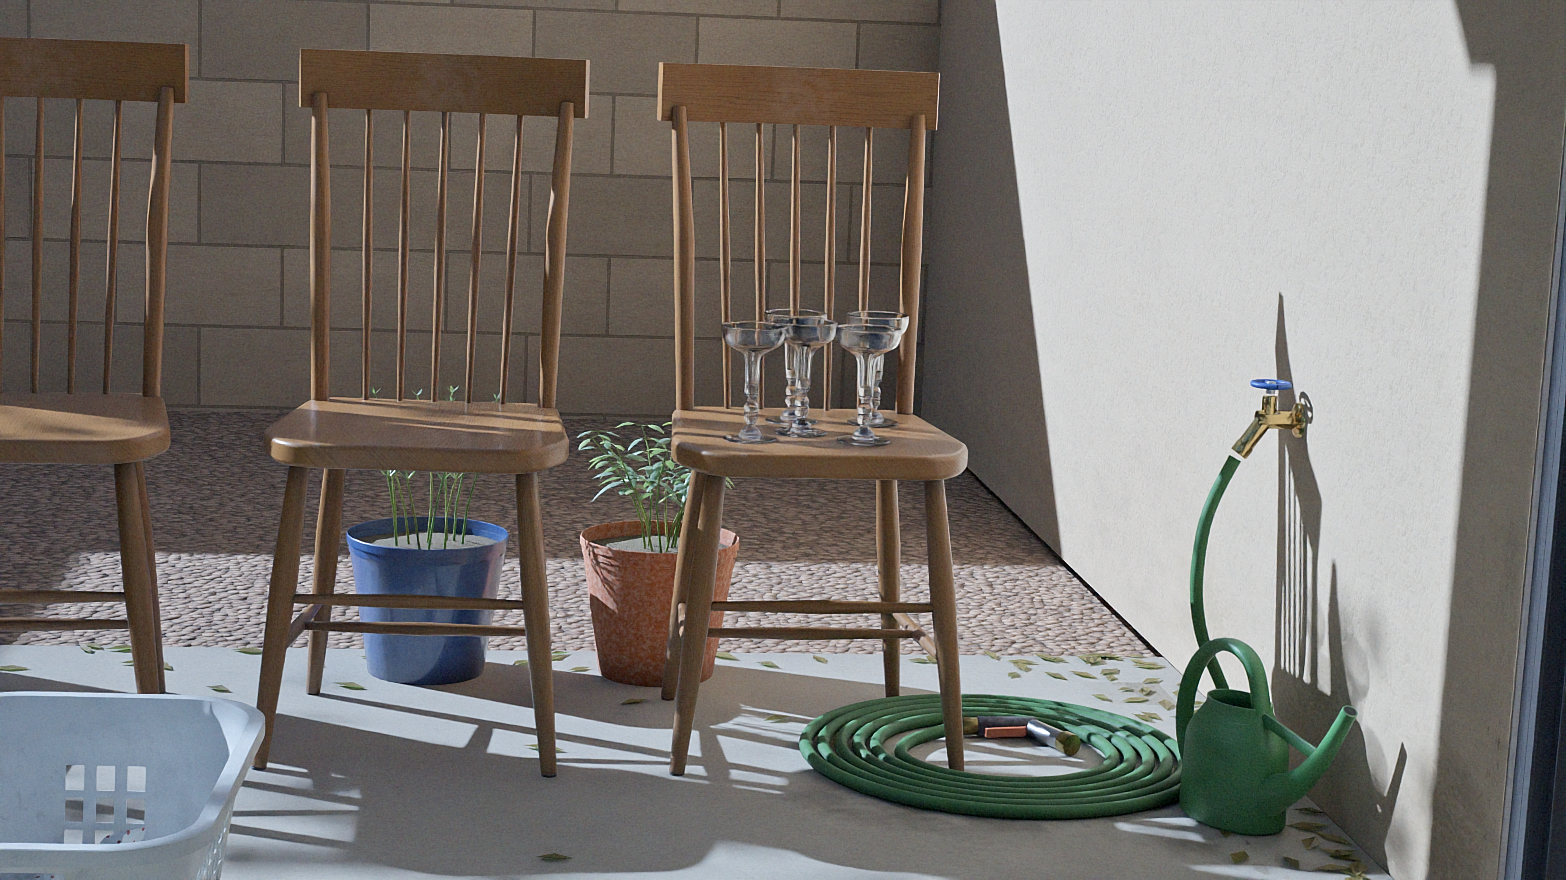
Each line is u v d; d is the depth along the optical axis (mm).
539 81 3776
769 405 6570
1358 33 3395
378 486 5528
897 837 3284
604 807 3356
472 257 3779
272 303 6379
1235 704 3450
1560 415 2761
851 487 5742
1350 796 3366
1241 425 3874
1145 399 4427
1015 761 3640
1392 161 3260
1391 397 3246
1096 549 4749
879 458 3464
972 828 3332
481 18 6320
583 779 3473
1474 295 2984
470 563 3876
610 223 6443
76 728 2870
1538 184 2811
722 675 4041
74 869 2387
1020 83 5495
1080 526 4876
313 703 3788
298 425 3516
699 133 6430
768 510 5441
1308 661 3544
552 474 5750
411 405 3725
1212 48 4067
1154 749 3689
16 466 5585
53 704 2868
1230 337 3939
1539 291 2803
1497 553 2903
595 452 6051
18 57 3706
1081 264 4912
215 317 6369
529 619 3457
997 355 5676
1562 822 2853
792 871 3138
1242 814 3343
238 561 4754
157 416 3541
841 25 6426
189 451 5849
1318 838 3350
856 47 6439
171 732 2877
